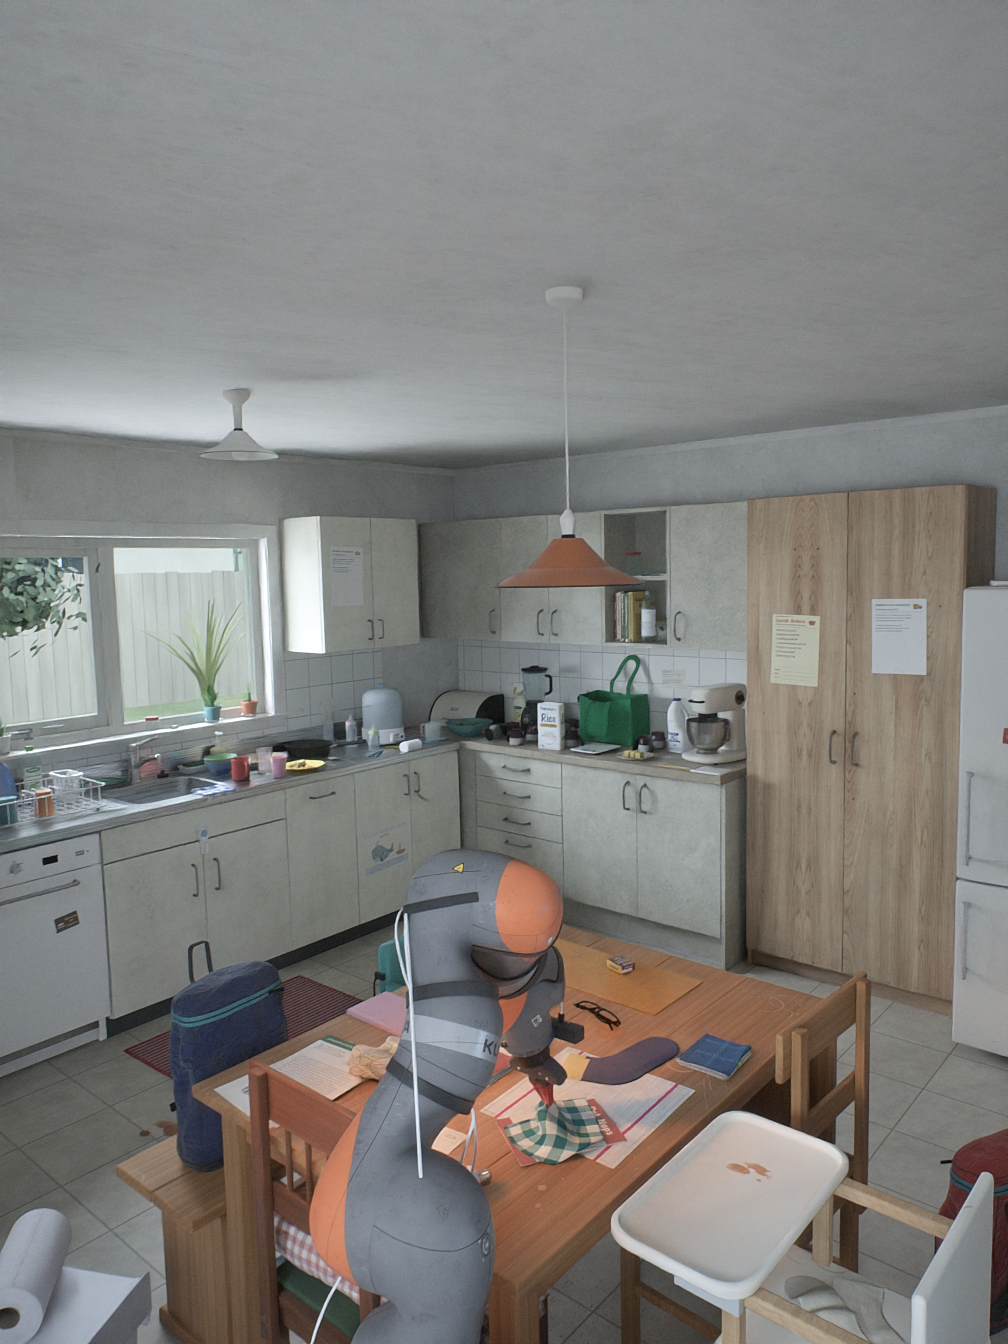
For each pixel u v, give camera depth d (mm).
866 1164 2140
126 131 1313
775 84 1223
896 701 3799
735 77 1203
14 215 1606
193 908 3964
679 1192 1618
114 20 1051
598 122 1317
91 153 1378
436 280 2017
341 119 1292
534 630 5142
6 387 3040
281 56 1131
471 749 5170
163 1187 2148
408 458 5192
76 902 3585
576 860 4765
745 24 1085
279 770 4318
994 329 2557
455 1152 1760
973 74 1208
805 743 4063
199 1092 1993
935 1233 1546
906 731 3784
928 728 3728
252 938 4193
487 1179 1637
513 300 2180
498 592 5285
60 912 3541
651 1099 1918
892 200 1625
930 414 4015
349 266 1913
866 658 3861
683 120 1316
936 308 2330
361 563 4908
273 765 4317
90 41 1091
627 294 2152
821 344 2688
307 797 4384
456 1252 1137
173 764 4498
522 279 2024
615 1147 1762
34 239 1722
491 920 1331
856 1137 2128
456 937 1338
